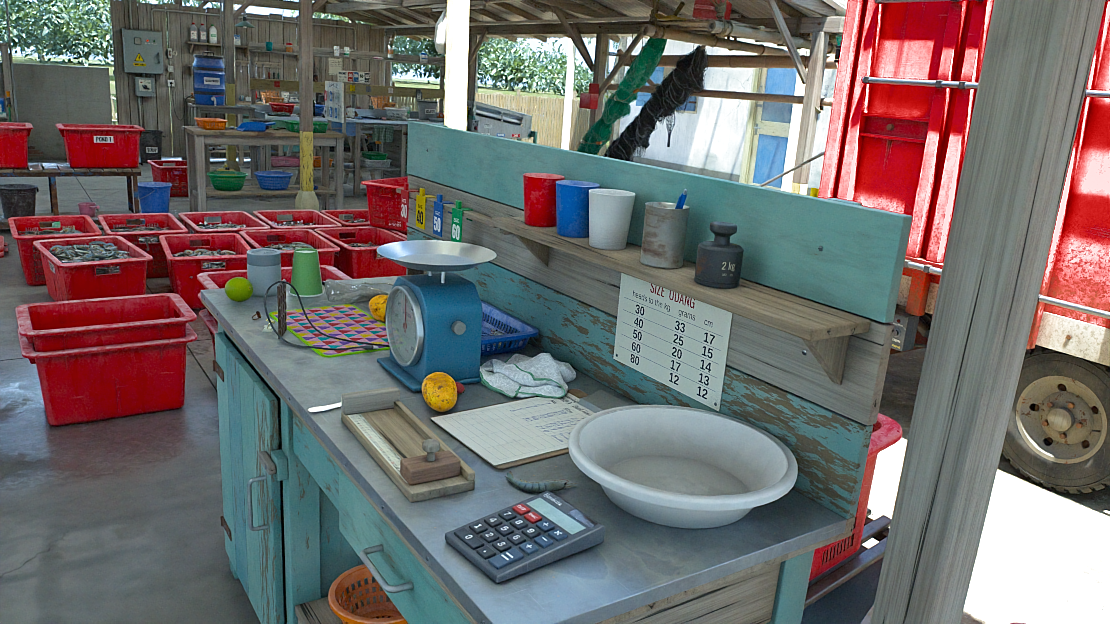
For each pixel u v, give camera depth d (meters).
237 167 9.338
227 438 2.107
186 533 2.541
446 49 4.651
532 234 1.636
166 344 3.277
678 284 1.295
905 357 4.902
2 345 3.995
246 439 1.923
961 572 1.160
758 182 11.783
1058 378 3.211
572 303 1.766
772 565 1.233
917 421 1.133
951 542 1.118
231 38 8.966
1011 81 0.984
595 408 1.538
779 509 1.237
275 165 9.127
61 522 2.542
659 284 1.333
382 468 1.269
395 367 1.675
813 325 1.105
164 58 11.119
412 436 1.355
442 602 1.089
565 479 1.283
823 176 3.809
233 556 2.200
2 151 6.181
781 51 7.287
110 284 4.519
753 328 1.342
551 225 1.694
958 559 1.144
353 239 5.881
